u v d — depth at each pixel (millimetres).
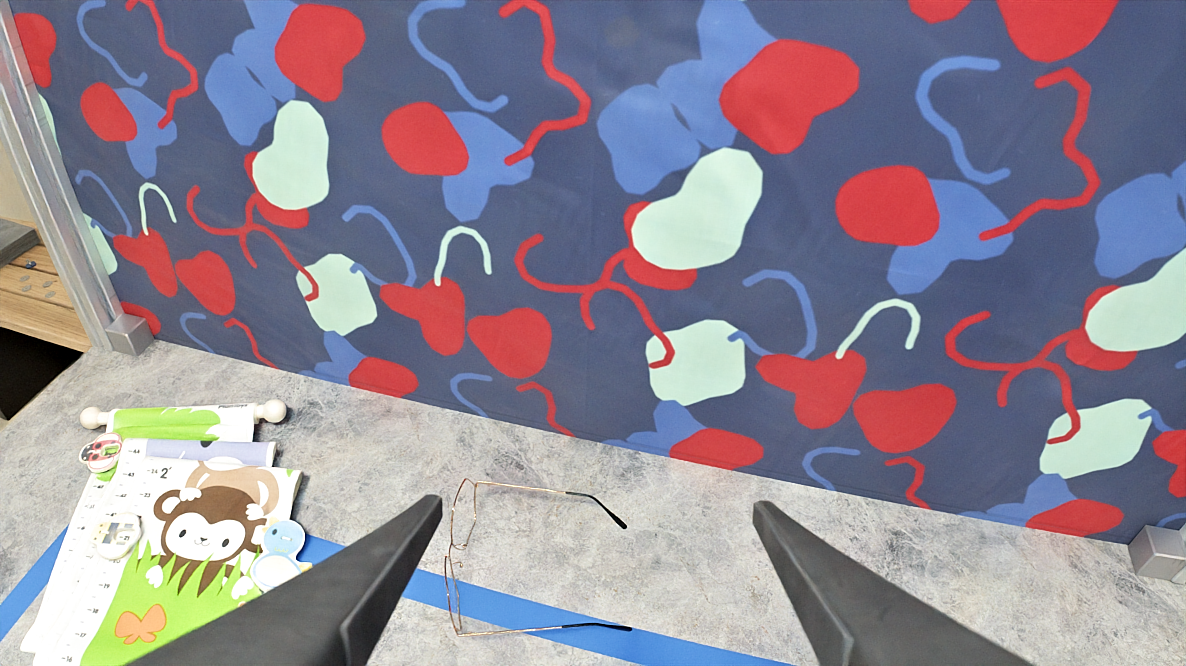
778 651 537
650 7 442
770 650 538
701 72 460
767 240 523
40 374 1792
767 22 427
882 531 626
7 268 1488
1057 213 443
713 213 522
